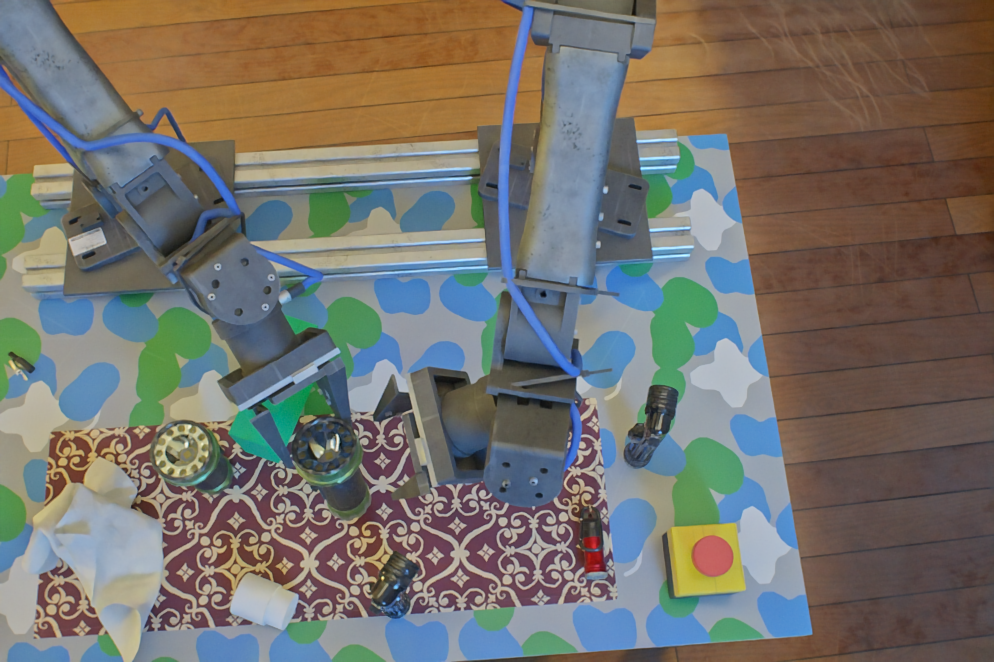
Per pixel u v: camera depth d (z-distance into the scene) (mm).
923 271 1948
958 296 1930
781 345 1892
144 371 1111
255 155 1160
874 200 2001
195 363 1114
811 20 2151
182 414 1094
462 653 1010
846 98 2083
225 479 1048
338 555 1042
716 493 1069
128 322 1131
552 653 1011
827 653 1700
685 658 1696
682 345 1126
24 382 1105
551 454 729
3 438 1083
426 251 1120
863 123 2063
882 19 2154
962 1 2173
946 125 2063
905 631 1713
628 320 1136
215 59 2104
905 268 1950
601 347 1125
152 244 816
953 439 1831
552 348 733
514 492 757
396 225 1175
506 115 699
